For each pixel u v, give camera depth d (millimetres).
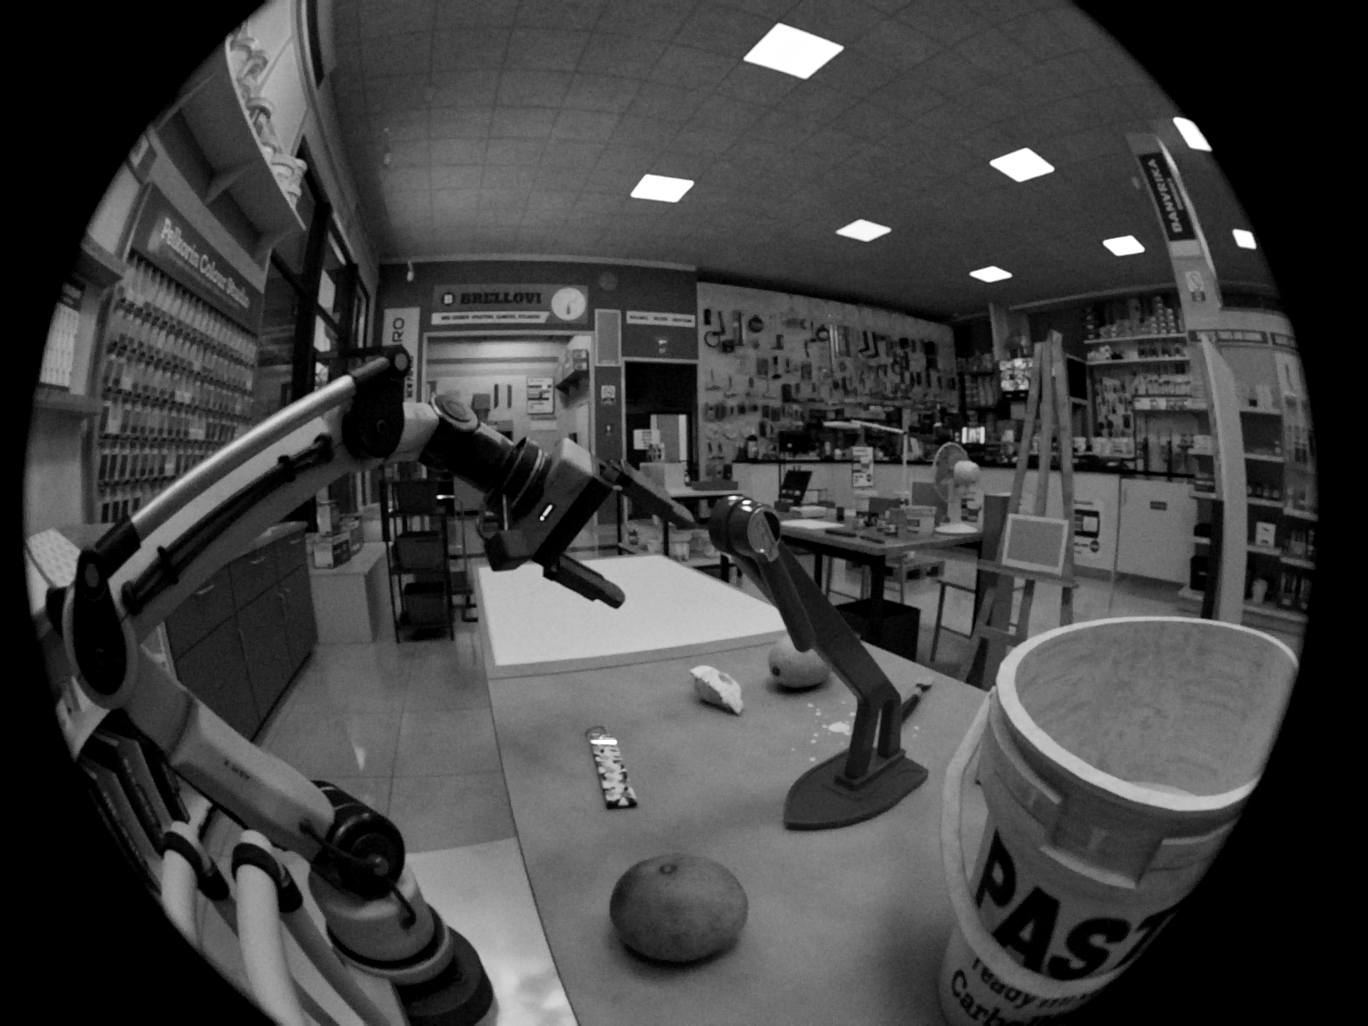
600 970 243
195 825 907
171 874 78
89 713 525
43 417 511
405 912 302
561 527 473
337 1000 257
